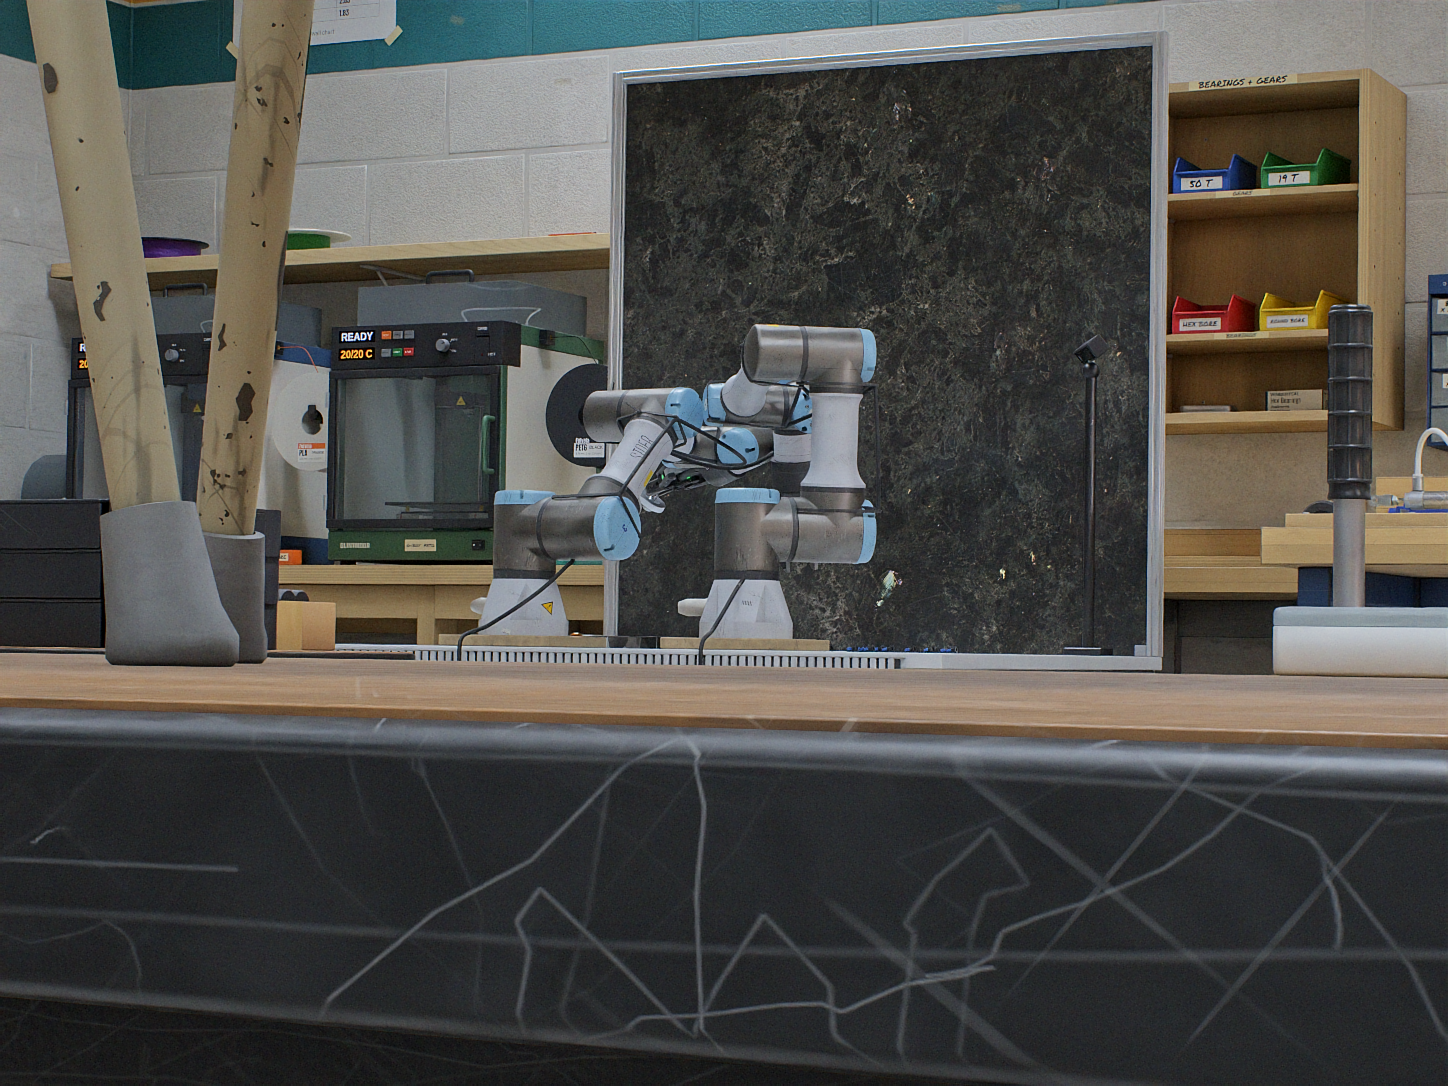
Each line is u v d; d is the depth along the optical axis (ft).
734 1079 0.922
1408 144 17.997
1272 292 18.305
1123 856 0.750
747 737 0.809
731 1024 0.802
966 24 19.321
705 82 16.904
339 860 0.867
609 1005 0.821
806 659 12.864
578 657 13.328
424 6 21.174
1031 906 0.762
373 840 0.862
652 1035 0.816
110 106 2.290
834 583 16.444
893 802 0.782
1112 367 15.822
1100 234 15.881
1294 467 18.228
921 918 0.776
